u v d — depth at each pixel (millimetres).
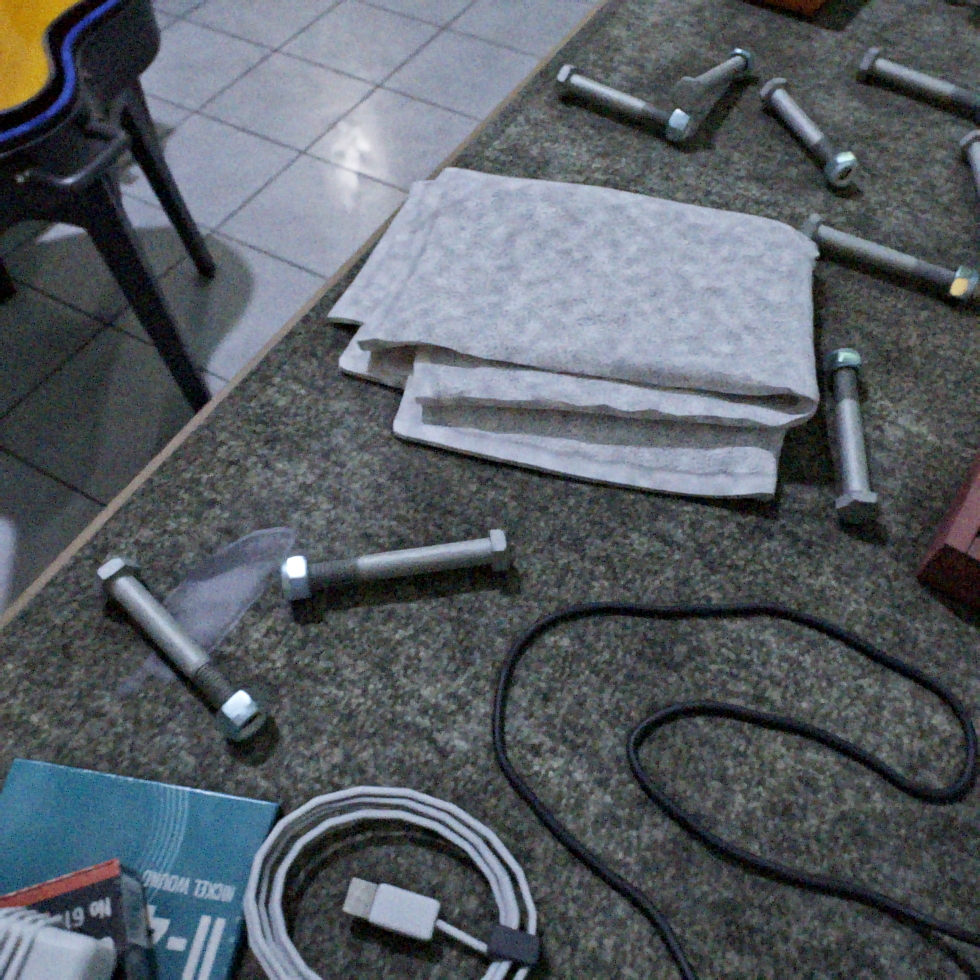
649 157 580
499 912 320
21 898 288
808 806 343
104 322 1596
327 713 361
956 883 327
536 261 471
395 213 550
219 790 343
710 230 487
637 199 500
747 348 434
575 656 377
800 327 445
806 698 368
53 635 380
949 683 372
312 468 432
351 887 313
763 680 372
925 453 442
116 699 364
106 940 281
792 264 471
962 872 330
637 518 418
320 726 358
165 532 410
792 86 630
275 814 332
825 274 517
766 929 318
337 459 436
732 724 361
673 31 671
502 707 360
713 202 554
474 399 432
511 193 493
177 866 321
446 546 388
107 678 369
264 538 409
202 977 301
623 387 431
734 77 631
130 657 374
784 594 396
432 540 410
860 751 351
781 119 607
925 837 337
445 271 465
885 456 441
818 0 666
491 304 451
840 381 451
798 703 366
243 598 390
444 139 1925
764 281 464
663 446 430
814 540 412
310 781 346
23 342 1563
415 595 393
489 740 356
